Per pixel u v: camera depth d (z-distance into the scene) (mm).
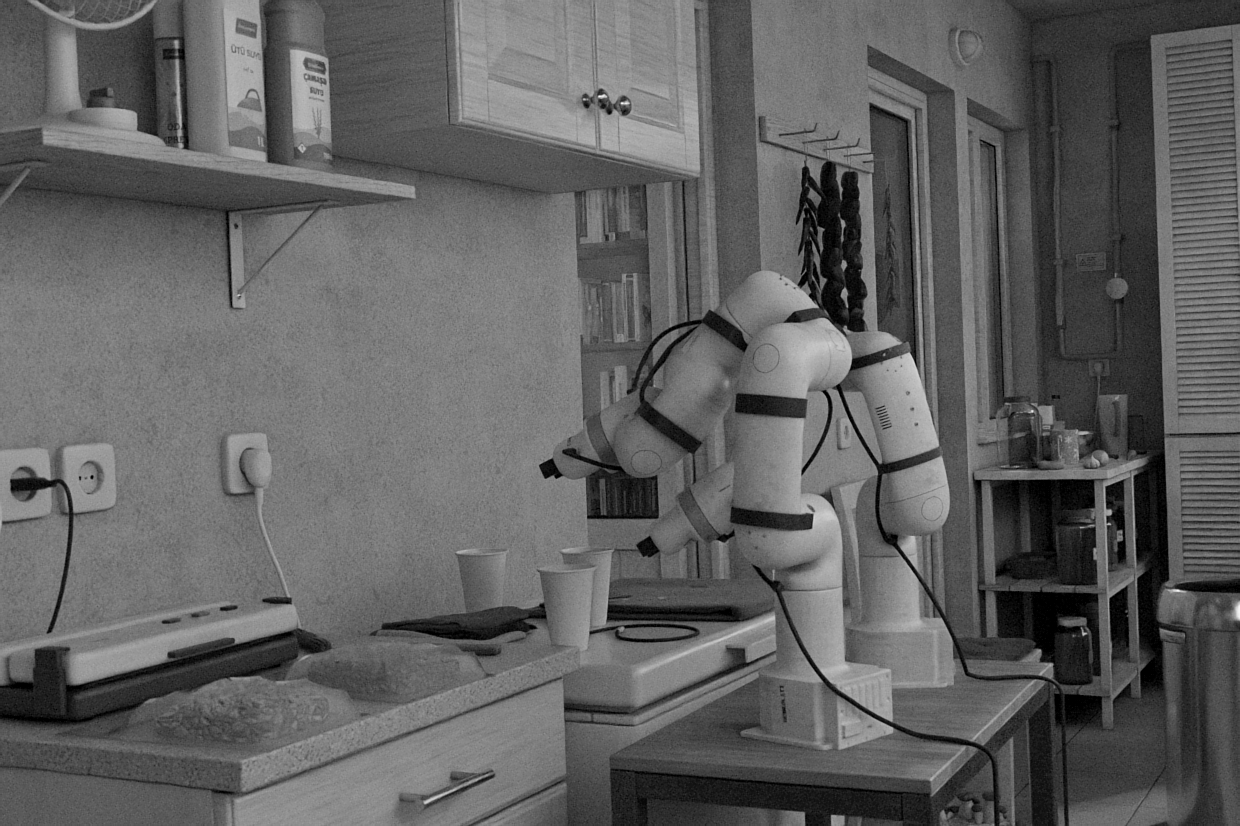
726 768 1719
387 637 2102
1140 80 6131
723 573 3781
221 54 1811
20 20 1816
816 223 4096
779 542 1732
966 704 1978
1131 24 6140
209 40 1811
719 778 1729
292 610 1921
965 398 5308
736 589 2557
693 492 2073
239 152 1823
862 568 2145
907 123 5267
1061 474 5215
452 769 1750
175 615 1881
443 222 2571
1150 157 6122
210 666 1783
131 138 1643
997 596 5604
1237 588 4122
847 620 4219
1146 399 6157
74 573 1863
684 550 3803
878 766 1684
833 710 1767
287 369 2215
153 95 2000
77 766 1516
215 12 1810
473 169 2521
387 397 2422
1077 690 5235
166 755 1462
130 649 1671
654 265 3783
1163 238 5709
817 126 4123
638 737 1994
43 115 1677
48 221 1844
